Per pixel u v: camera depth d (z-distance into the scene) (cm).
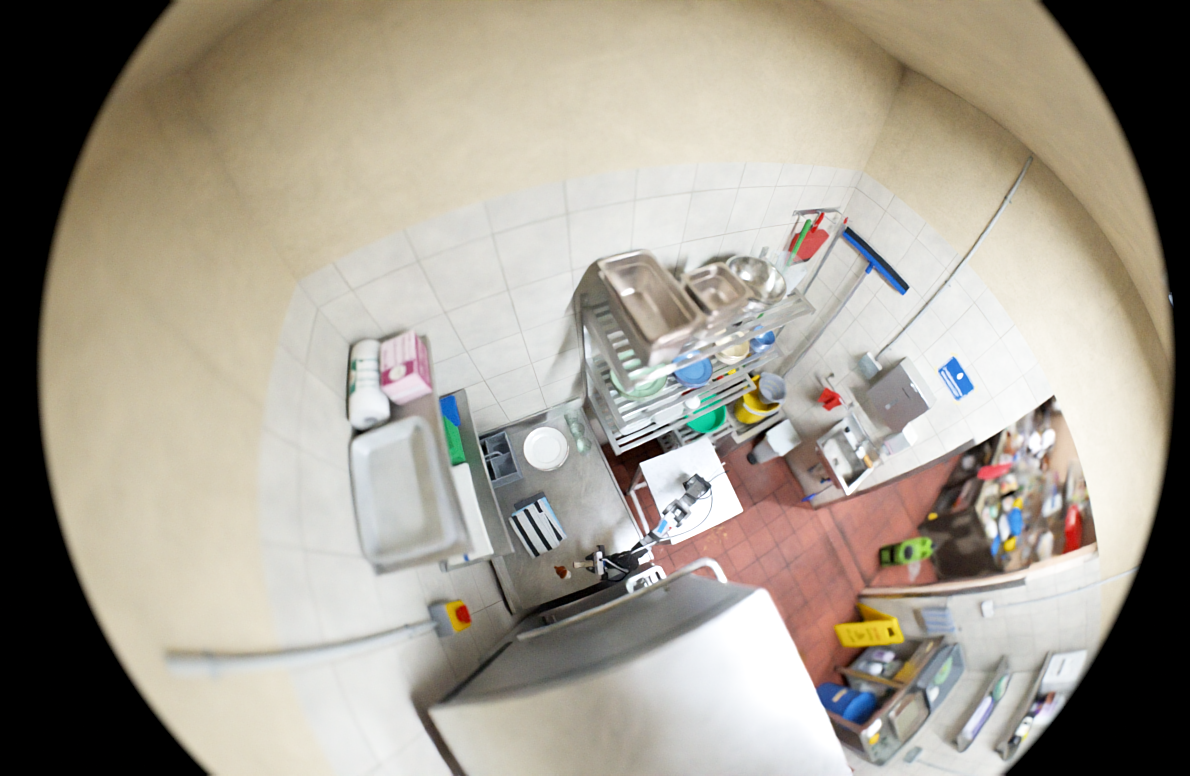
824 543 199.1
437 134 46.4
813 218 119.3
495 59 38.6
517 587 121.8
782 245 127.8
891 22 22.3
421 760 19.7
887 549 177.6
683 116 63.1
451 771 22.0
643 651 39.5
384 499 57.2
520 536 132.8
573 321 113.7
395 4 20.8
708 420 204.0
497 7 29.6
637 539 136.0
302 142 31.4
